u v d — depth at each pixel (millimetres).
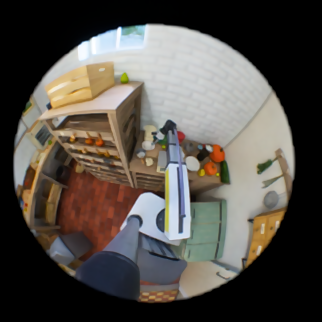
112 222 1256
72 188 1367
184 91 581
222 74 337
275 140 285
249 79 232
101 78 303
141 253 221
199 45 188
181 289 485
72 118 554
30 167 506
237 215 615
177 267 193
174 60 357
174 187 383
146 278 156
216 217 778
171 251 281
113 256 51
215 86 456
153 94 652
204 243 668
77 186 1417
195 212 886
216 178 878
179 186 385
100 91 355
